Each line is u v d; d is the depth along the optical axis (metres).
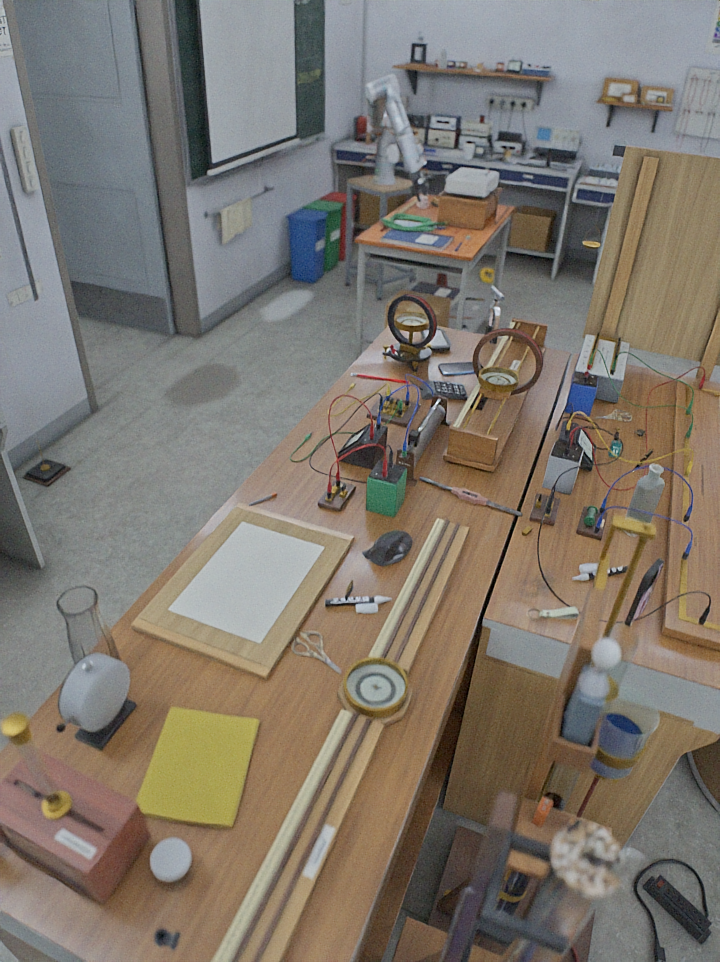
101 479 3.016
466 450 1.754
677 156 1.923
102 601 2.435
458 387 2.102
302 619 1.340
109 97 3.459
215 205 4.005
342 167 5.436
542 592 1.431
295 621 1.329
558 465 1.669
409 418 1.950
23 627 2.324
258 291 4.763
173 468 3.097
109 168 3.704
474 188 3.541
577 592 1.433
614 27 4.590
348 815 1.036
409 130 3.906
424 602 1.365
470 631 1.340
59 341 3.122
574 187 4.741
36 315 2.951
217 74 3.467
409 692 1.204
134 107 3.438
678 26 4.441
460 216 3.632
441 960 0.940
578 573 1.479
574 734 0.868
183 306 4.101
